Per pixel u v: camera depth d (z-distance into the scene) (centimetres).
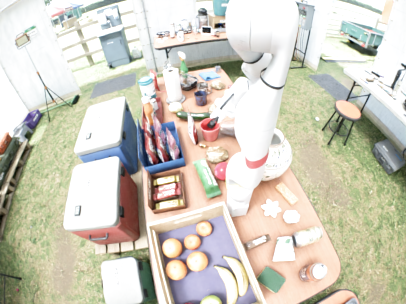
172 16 258.9
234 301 50.2
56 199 160.1
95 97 291.0
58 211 150.8
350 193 149.5
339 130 207.9
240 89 59.6
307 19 248.5
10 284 88.8
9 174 165.4
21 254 113.5
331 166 173.3
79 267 116.3
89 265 118.7
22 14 160.0
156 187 86.4
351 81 297.0
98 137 118.5
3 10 133.9
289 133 208.0
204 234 66.7
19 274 99.0
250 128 36.5
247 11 20.9
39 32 195.9
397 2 111.8
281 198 79.4
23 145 201.7
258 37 22.8
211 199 81.6
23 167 191.2
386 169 158.1
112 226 83.0
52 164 193.3
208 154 95.1
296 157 184.5
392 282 85.5
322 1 229.6
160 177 90.0
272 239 67.6
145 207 79.9
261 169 49.1
